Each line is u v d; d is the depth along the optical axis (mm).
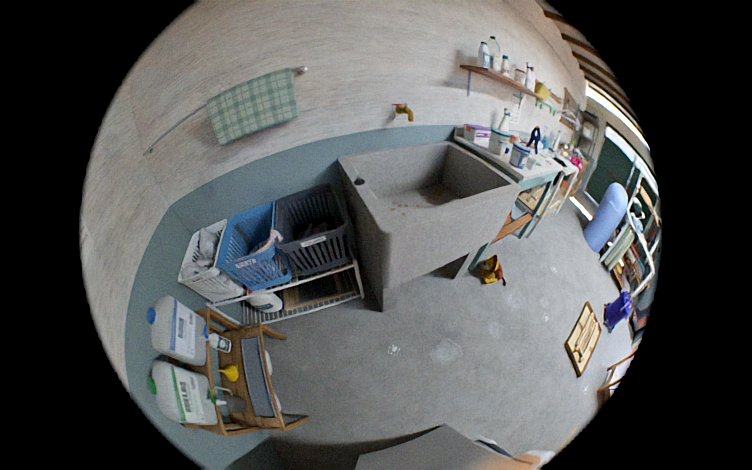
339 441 526
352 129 785
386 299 977
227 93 379
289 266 864
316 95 610
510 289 1123
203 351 393
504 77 543
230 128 470
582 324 654
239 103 427
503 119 898
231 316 924
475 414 560
